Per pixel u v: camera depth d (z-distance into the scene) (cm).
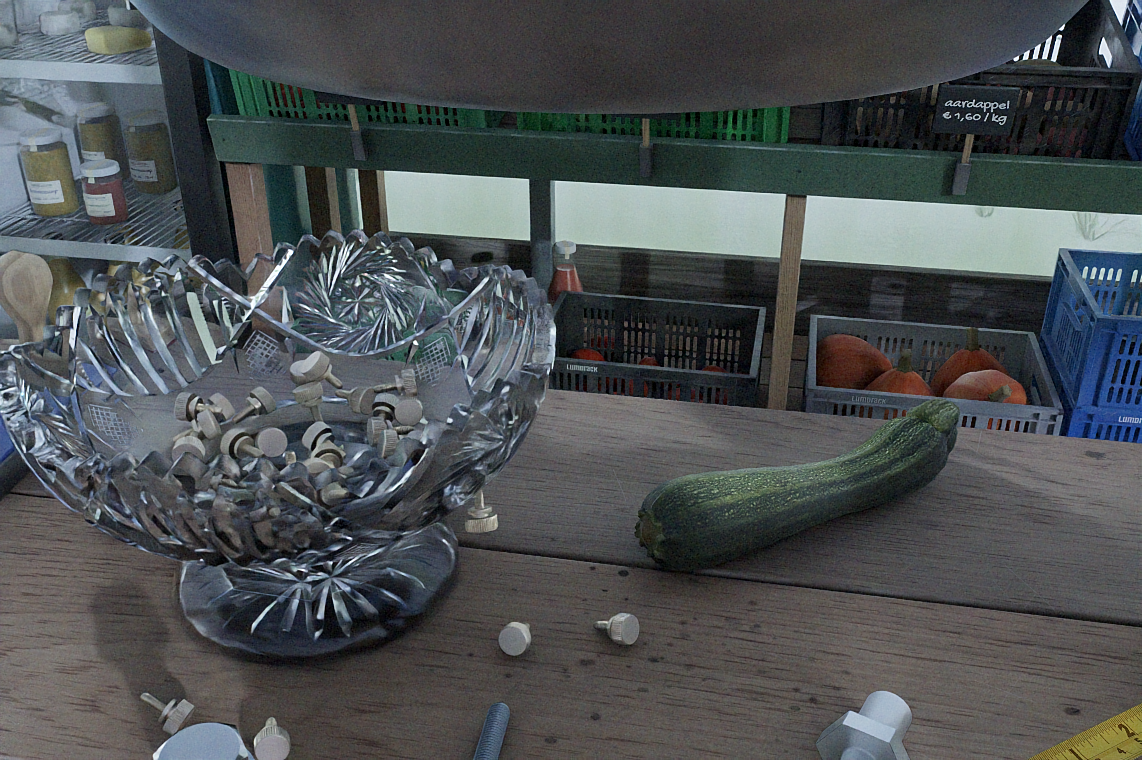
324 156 174.6
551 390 61.5
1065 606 45.1
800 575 47.0
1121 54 151.2
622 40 17.4
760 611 44.8
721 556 46.1
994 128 149.7
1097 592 45.9
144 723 39.5
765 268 244.6
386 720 39.6
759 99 19.1
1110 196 154.2
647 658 42.4
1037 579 46.7
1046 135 153.5
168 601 45.5
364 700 40.5
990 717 39.7
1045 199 156.3
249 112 175.6
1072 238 233.8
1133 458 55.1
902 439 50.8
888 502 51.8
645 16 16.9
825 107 156.1
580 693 40.8
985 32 19.5
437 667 42.0
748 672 41.7
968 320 241.1
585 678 41.5
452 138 168.2
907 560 47.9
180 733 30.1
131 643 43.3
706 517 45.2
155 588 46.2
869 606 45.1
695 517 45.1
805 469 48.9
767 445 56.3
